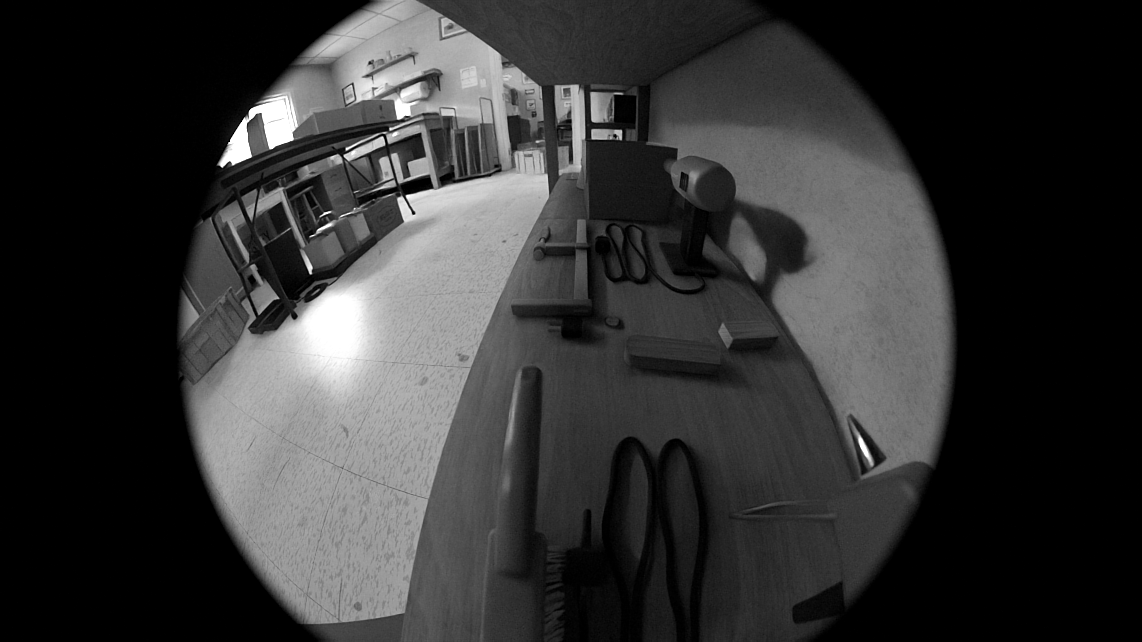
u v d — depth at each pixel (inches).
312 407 18.83
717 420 8.91
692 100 21.41
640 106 36.09
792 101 7.88
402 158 88.64
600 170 20.77
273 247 32.06
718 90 15.50
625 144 18.87
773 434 8.08
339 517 11.92
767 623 3.24
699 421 8.98
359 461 15.53
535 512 5.10
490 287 31.82
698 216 14.35
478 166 106.75
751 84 10.80
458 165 98.34
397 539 11.78
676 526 6.39
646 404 9.73
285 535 9.21
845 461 6.35
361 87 69.17
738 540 5.63
